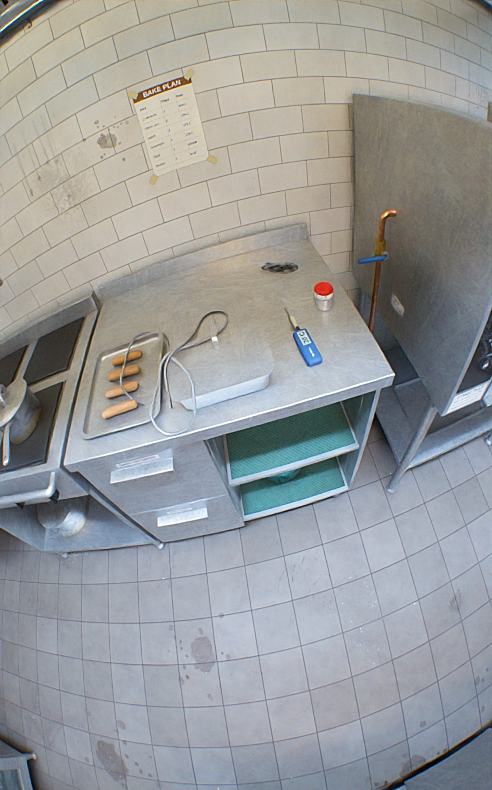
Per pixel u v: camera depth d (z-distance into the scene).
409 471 1.403
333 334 0.797
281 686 0.960
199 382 0.689
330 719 0.823
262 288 0.981
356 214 1.051
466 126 0.355
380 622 1.030
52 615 1.241
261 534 1.394
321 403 0.709
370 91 0.726
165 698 0.975
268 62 0.656
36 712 0.858
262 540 1.376
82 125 0.686
